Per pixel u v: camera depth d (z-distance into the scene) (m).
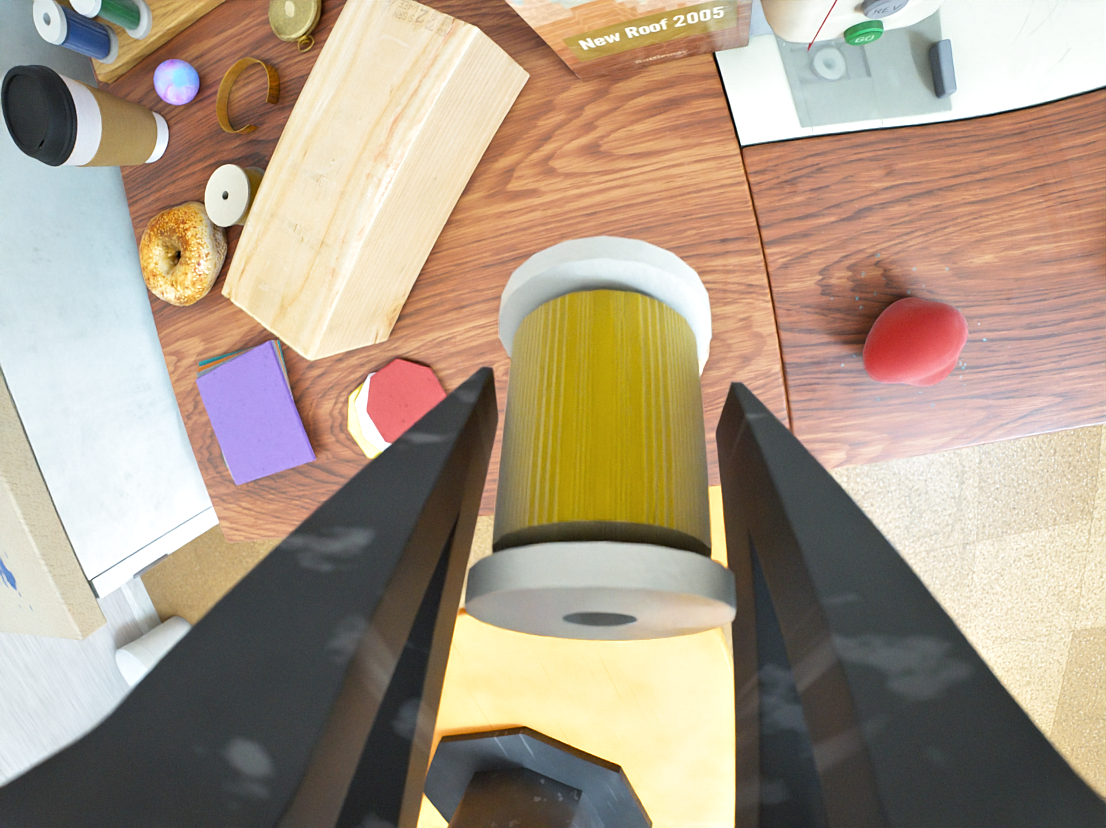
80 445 0.426
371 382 0.408
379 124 0.263
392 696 0.062
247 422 0.440
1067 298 0.273
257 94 0.359
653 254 0.069
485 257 0.364
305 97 0.267
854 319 0.320
